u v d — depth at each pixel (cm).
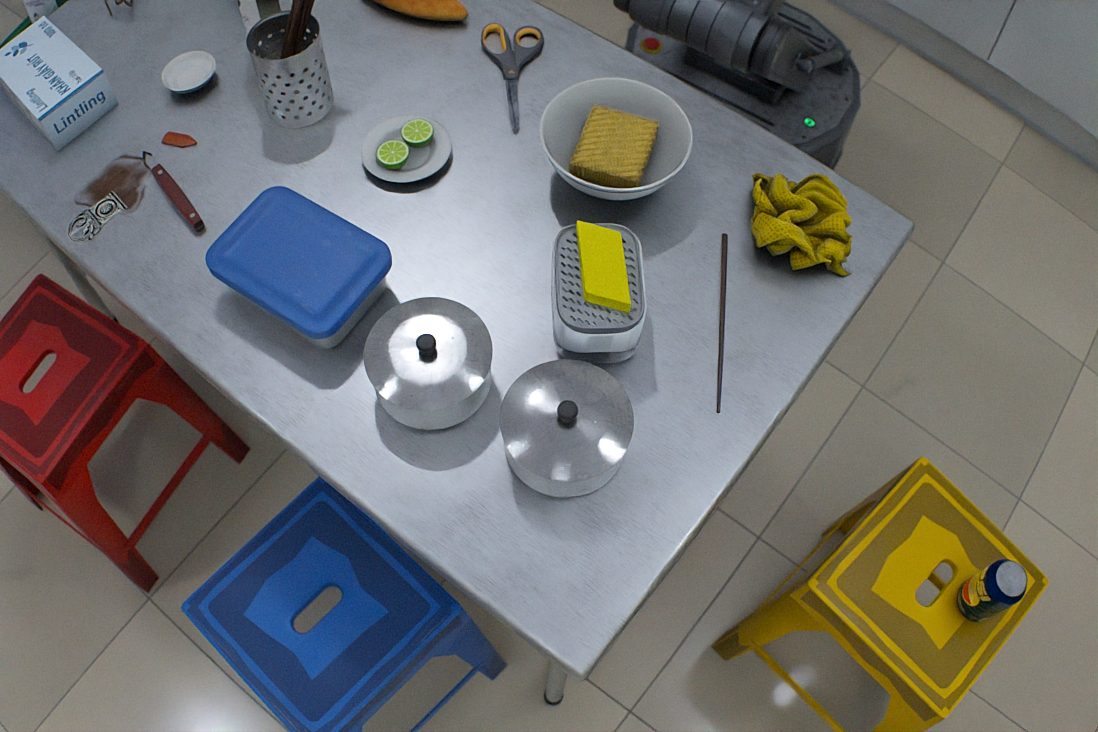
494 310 109.7
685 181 118.4
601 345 102.2
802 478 179.2
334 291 103.3
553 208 116.0
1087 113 199.1
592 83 115.4
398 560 124.6
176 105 123.0
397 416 101.3
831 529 168.0
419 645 119.9
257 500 174.6
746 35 141.1
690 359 107.6
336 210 115.3
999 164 215.4
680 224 115.5
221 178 117.4
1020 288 199.7
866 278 113.1
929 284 199.1
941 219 206.9
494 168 118.5
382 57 126.8
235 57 126.9
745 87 187.0
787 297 111.5
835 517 175.9
